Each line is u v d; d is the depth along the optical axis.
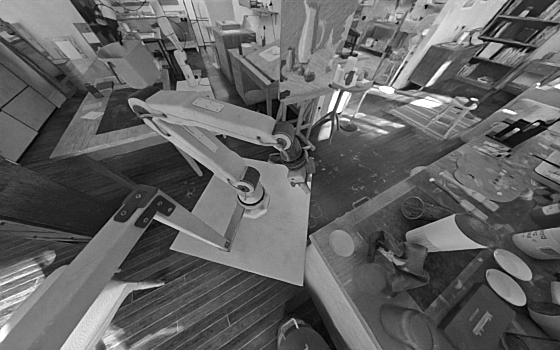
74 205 0.905
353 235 0.526
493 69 3.346
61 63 2.688
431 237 0.429
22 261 1.217
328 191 1.661
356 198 1.611
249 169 0.521
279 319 1.023
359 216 0.570
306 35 1.041
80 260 0.143
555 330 0.352
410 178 0.685
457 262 0.477
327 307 0.766
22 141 1.970
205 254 0.583
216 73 3.794
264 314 1.037
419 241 0.467
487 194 0.631
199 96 0.326
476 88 3.403
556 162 0.756
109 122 1.178
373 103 2.916
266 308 1.057
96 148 1.018
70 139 1.049
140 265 1.209
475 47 2.958
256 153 2.021
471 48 2.753
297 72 1.218
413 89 3.333
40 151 2.001
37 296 0.739
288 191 0.764
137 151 2.020
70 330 0.131
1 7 3.423
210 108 0.307
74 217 0.906
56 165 1.851
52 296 0.127
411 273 0.445
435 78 2.979
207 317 1.025
